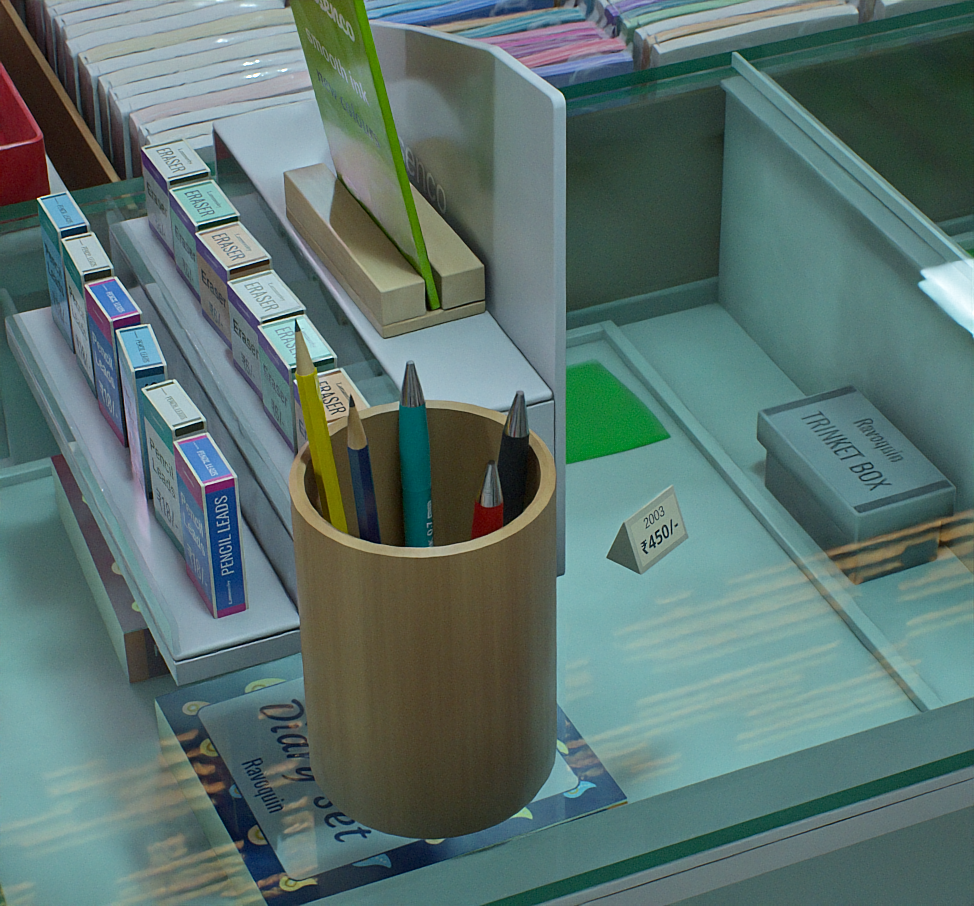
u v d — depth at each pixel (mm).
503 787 892
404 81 1042
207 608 981
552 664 893
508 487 874
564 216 921
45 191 1297
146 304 1112
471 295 1001
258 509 1003
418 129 1040
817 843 926
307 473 869
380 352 987
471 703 863
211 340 1070
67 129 1410
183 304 1093
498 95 944
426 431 887
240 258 1046
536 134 917
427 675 852
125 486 1046
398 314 990
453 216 1025
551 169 911
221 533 955
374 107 948
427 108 1023
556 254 929
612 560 1024
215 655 966
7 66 1541
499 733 877
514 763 890
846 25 1428
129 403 1030
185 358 1066
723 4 1430
